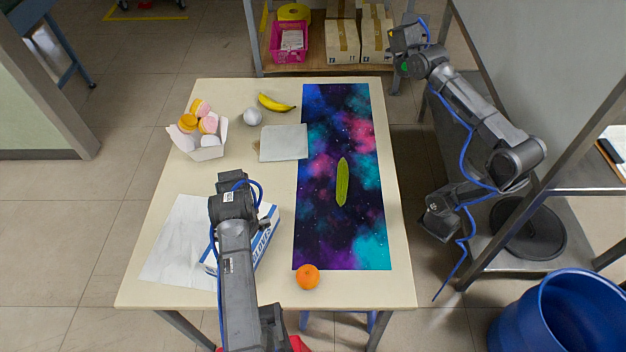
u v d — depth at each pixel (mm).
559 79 874
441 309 1581
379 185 1108
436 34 3019
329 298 890
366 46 2300
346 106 1345
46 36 3125
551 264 1428
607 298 1176
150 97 2558
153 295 903
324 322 1556
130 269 948
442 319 1554
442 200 866
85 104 2523
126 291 910
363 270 935
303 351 1193
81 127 2082
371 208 1055
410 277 920
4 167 2161
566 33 846
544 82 935
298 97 1386
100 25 3226
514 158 623
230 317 483
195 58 2859
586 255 1449
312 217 1039
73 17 3332
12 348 1509
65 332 1547
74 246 1812
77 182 2076
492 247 1276
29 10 1859
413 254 1751
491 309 1577
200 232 1013
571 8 828
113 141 2284
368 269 935
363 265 942
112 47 2988
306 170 1151
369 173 1139
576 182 955
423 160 2133
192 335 1250
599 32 743
